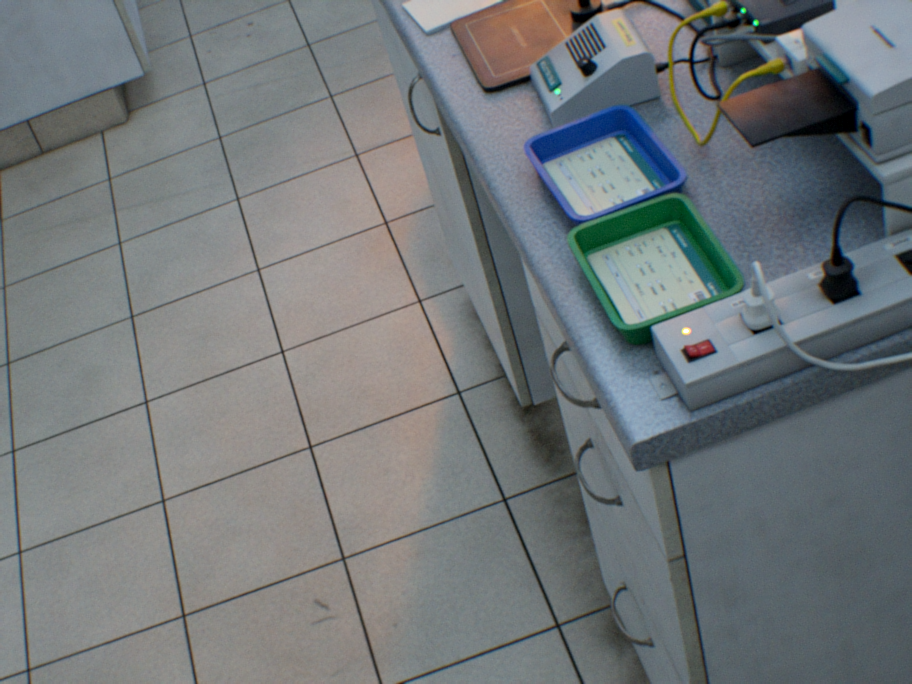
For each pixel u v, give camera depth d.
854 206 1.533
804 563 1.576
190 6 4.353
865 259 1.412
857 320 1.360
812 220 1.536
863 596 1.640
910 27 1.388
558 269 1.592
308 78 3.842
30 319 3.394
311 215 3.382
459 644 2.386
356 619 2.485
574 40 1.819
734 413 1.384
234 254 3.354
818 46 1.431
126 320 3.285
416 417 2.803
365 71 3.788
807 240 1.515
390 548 2.580
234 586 2.616
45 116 3.876
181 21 4.296
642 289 1.521
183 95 3.962
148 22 4.353
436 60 1.979
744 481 1.470
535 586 2.430
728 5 1.667
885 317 1.366
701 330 1.405
